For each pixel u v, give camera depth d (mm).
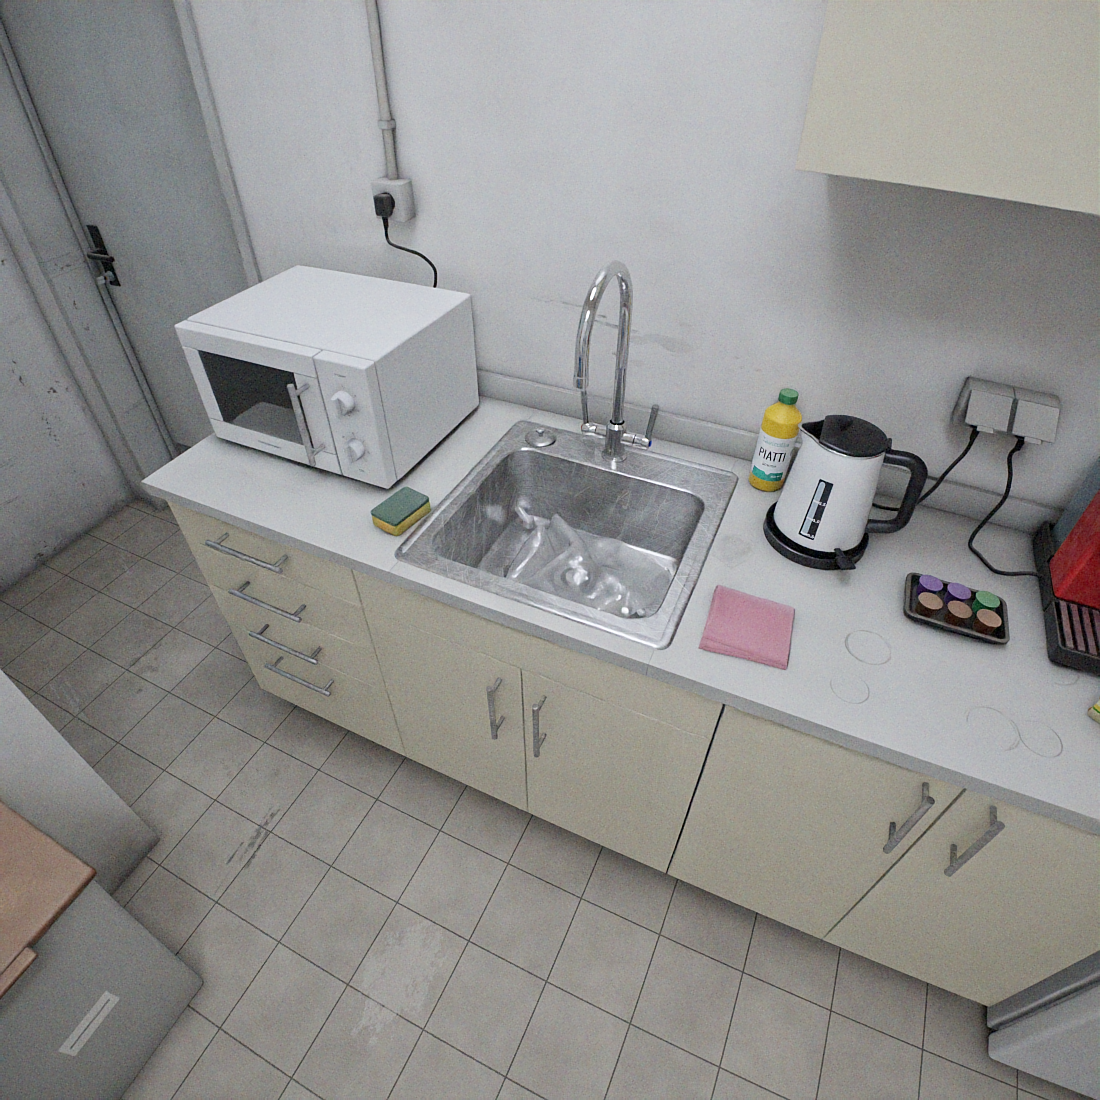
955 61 600
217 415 1327
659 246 1153
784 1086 1255
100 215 1939
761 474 1233
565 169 1137
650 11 933
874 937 1234
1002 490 1155
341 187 1350
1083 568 936
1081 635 927
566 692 1145
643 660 955
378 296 1292
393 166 1250
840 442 986
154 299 2079
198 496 1246
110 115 1675
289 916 1503
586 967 1429
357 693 1537
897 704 894
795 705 895
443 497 1242
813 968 1419
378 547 1137
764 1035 1325
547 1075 1277
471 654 1202
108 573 2364
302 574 1290
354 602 1269
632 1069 1284
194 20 1240
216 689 1986
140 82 1568
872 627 1000
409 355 1170
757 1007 1364
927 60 609
